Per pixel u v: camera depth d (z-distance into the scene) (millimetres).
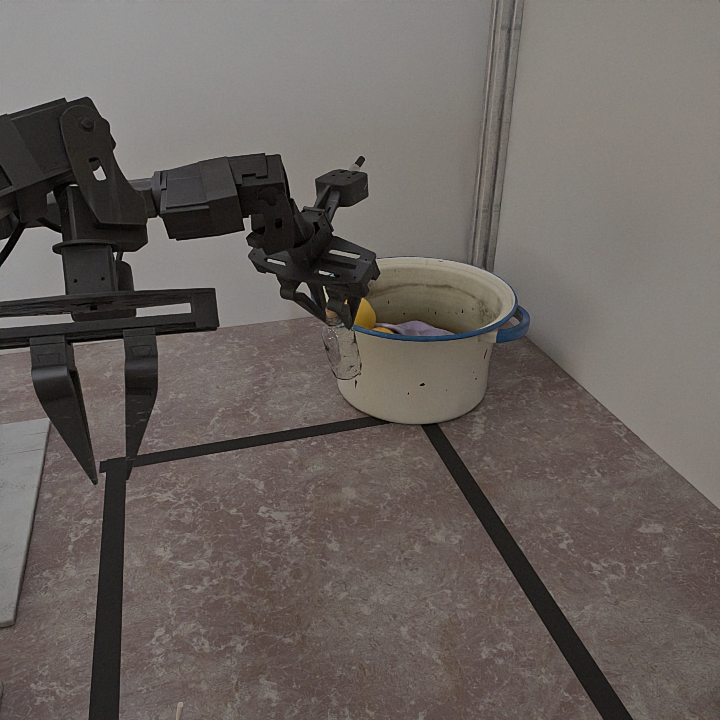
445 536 779
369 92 1119
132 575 725
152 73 1013
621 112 895
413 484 860
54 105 392
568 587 714
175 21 989
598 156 954
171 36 997
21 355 1151
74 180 428
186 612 683
